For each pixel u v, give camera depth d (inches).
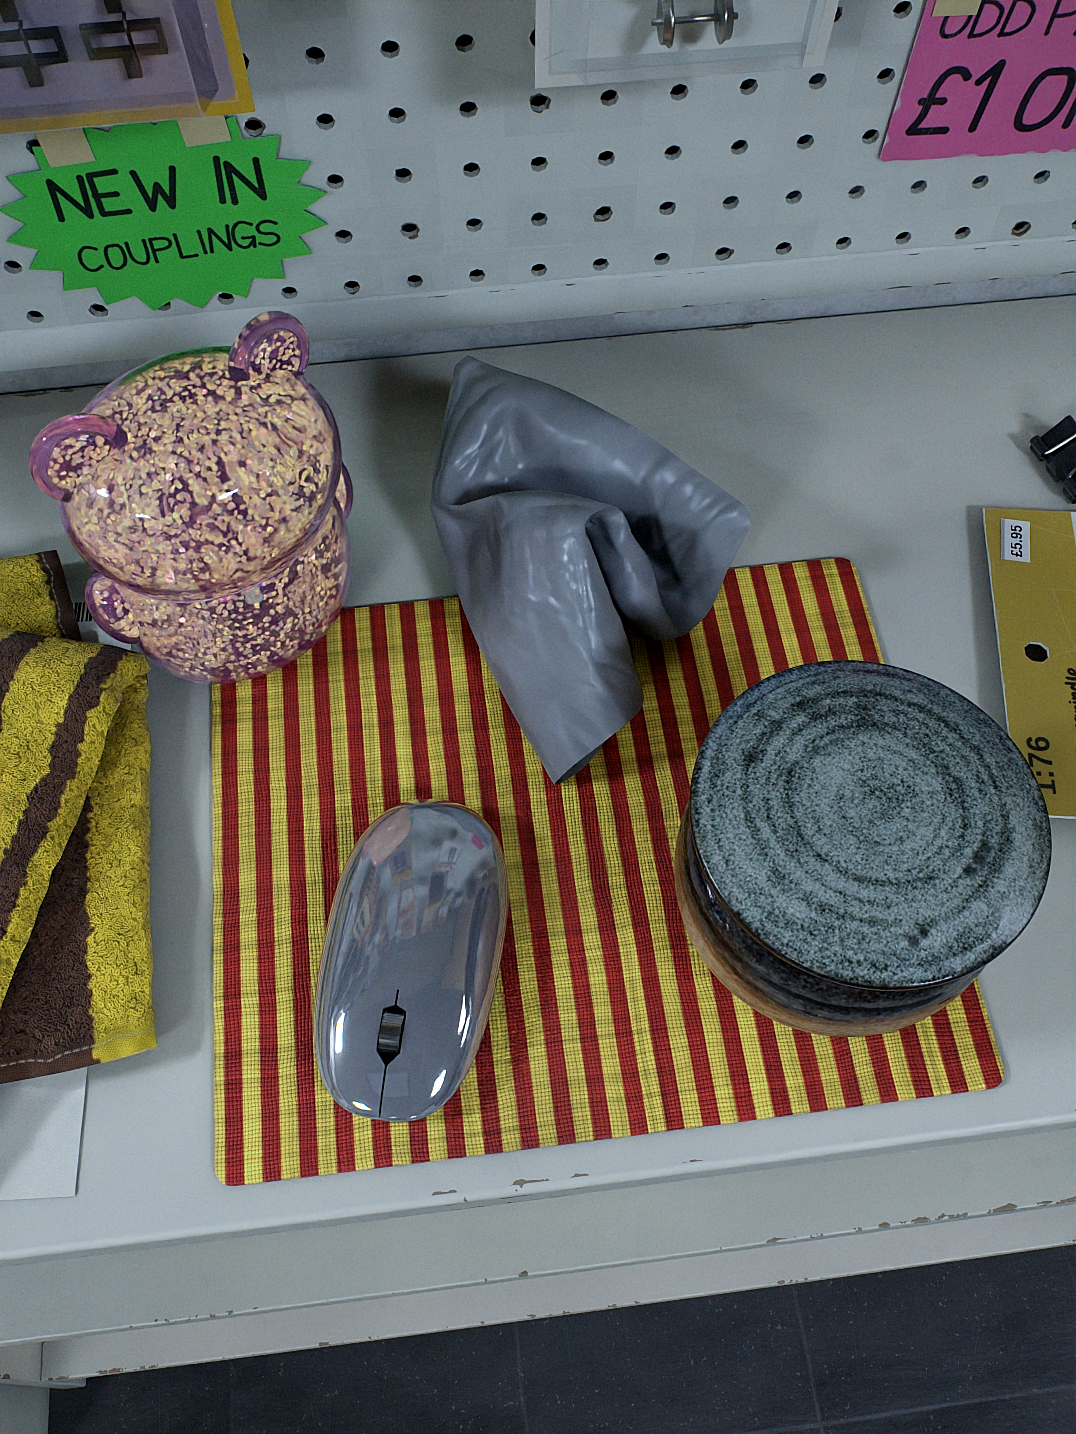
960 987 15.14
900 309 23.62
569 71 15.36
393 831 17.52
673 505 19.14
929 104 18.59
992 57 18.04
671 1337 40.18
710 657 19.78
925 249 21.04
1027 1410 39.13
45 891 17.08
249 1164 16.21
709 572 19.48
